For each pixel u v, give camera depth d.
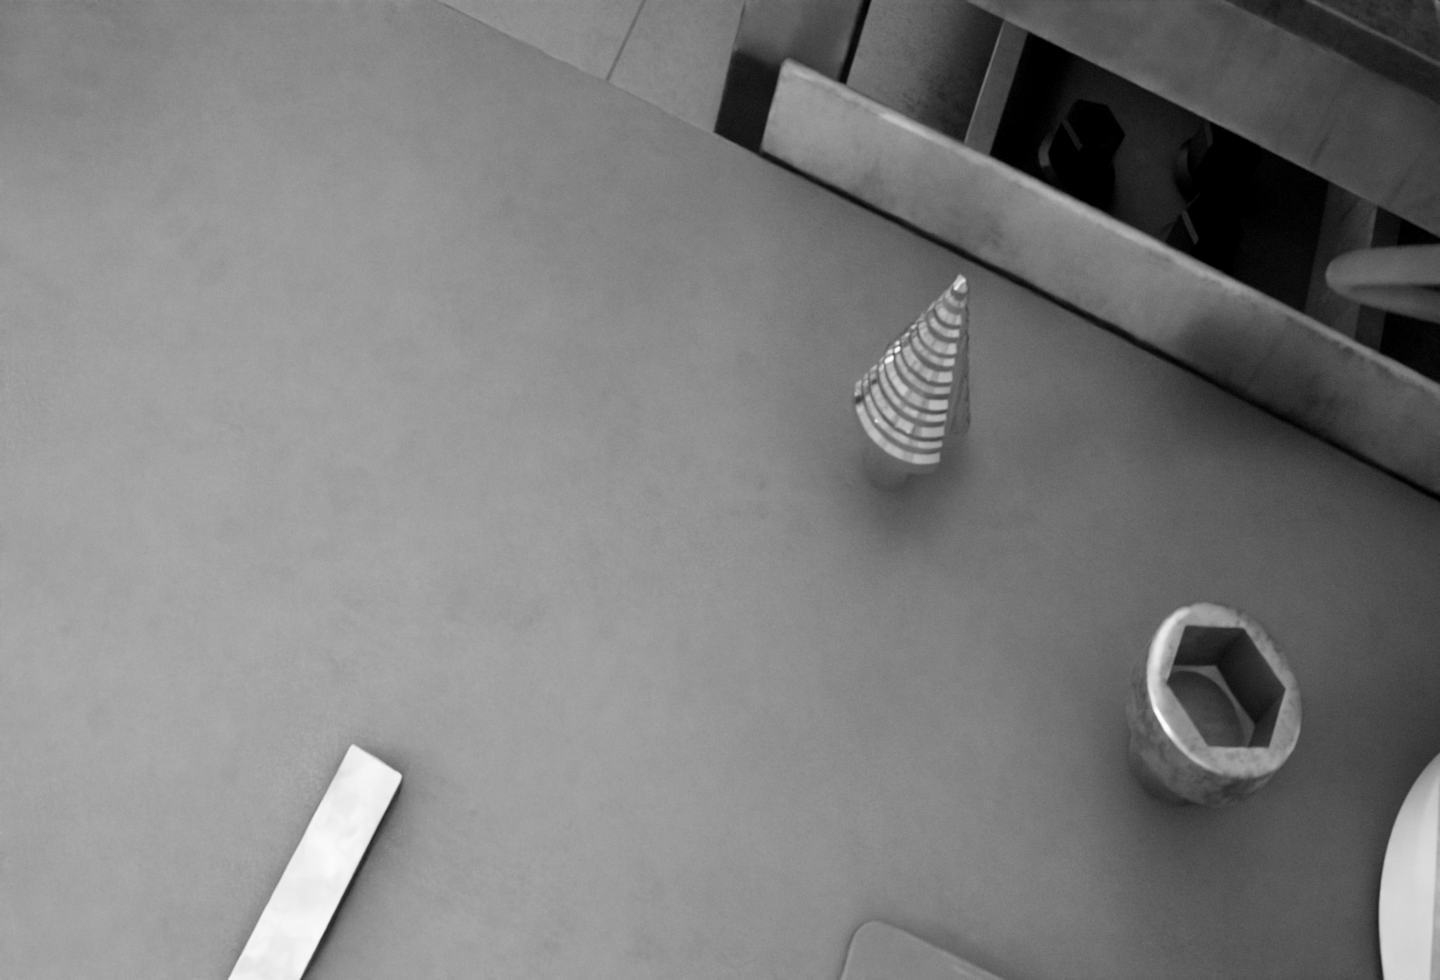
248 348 0.509
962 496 0.513
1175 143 0.907
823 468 0.512
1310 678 0.501
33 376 0.499
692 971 0.449
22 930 0.436
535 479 0.501
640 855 0.460
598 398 0.514
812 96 0.536
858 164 0.546
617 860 0.458
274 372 0.507
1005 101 0.854
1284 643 0.504
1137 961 0.461
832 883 0.462
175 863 0.447
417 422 0.505
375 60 0.557
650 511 0.501
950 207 0.542
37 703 0.460
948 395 0.469
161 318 0.511
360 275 0.523
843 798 0.472
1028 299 0.544
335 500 0.492
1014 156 0.892
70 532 0.481
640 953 0.449
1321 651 0.505
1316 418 0.535
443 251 0.530
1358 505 0.526
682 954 0.450
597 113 0.557
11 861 0.443
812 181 0.560
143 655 0.468
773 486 0.508
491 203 0.538
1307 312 0.871
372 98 0.550
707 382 0.520
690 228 0.542
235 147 0.538
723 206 0.547
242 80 0.548
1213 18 0.517
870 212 0.552
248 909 0.444
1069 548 0.510
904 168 0.539
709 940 0.452
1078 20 0.538
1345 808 0.485
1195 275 0.518
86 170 0.529
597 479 0.503
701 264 0.537
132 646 0.469
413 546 0.489
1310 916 0.471
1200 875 0.473
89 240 0.519
